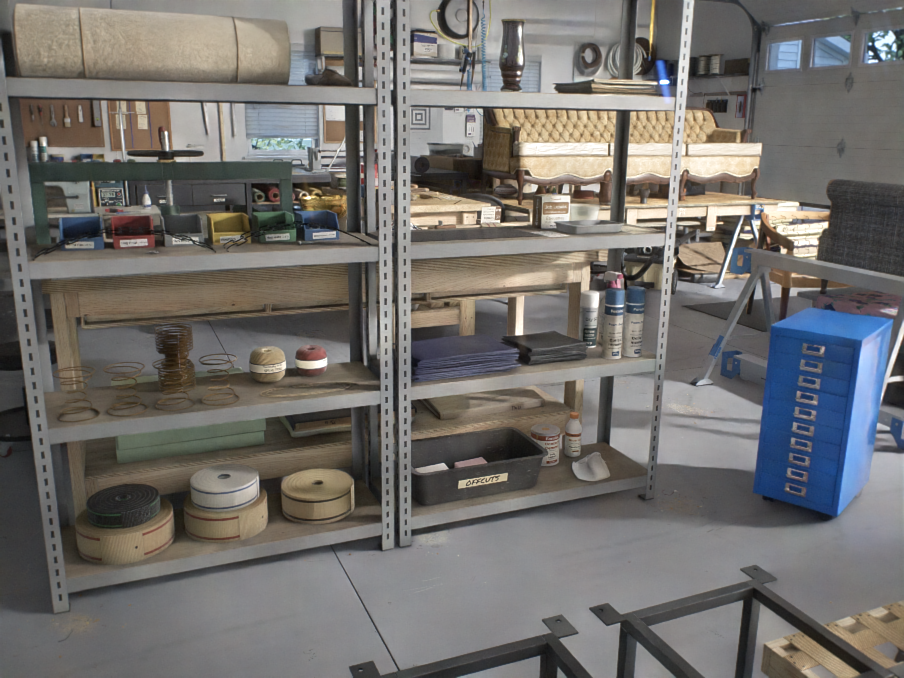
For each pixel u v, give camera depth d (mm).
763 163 9033
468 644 2154
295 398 2402
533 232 2717
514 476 2798
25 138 8169
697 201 6781
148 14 2146
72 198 4983
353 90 2237
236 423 2854
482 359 2623
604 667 2070
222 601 2333
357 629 2212
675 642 2174
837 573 2522
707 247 7669
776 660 1750
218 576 2460
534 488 2850
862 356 2656
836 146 8118
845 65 7924
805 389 2763
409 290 2438
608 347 2843
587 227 2689
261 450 2858
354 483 2871
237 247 2318
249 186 6770
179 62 2165
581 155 6348
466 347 2697
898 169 7506
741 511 2921
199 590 2386
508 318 3796
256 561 2547
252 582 2431
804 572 2525
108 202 6355
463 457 2990
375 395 2479
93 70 2108
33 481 3088
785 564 2570
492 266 2946
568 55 10257
